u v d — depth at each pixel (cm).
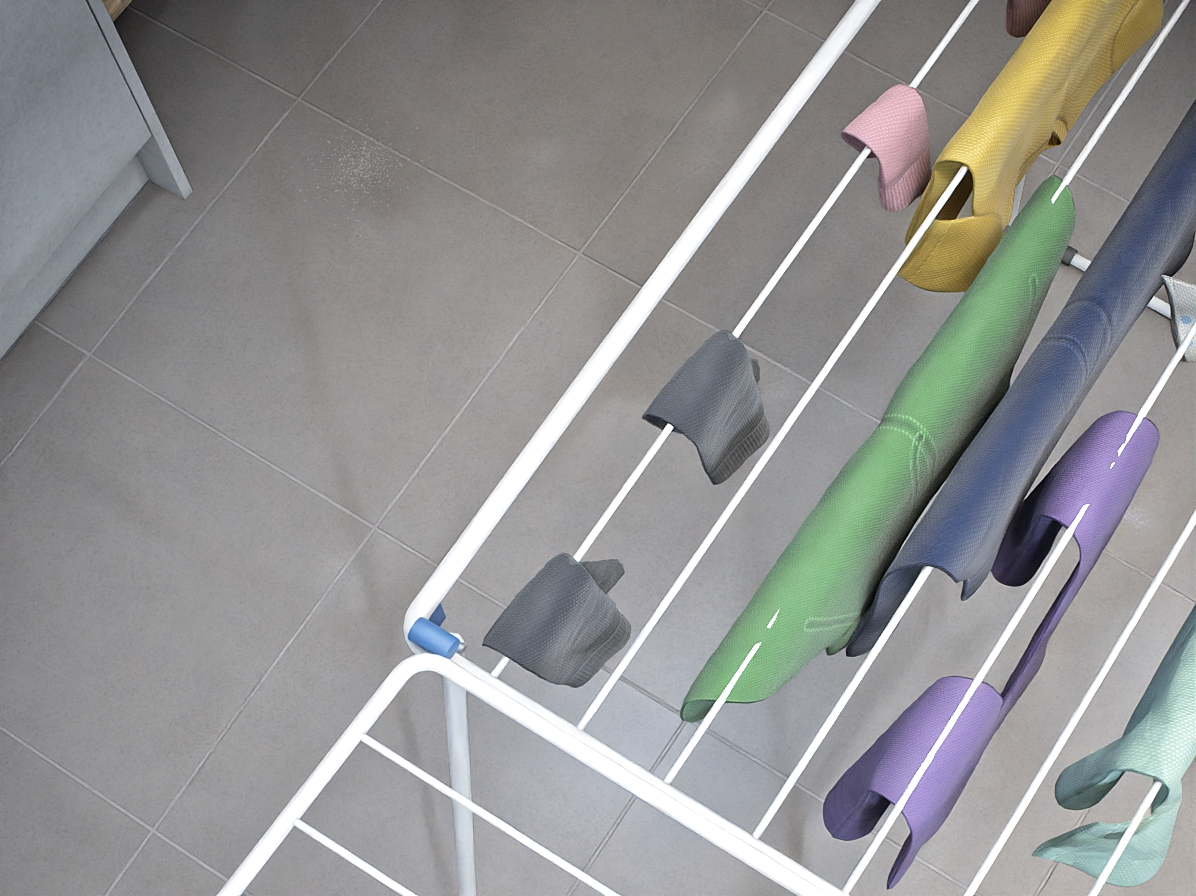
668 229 227.0
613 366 221.6
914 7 236.2
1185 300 133.2
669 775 114.2
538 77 233.5
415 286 225.0
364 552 215.1
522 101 232.5
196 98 233.3
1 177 193.3
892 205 135.5
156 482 217.9
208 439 219.4
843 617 123.9
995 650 116.3
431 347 222.6
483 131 231.3
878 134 126.7
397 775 207.4
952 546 118.0
